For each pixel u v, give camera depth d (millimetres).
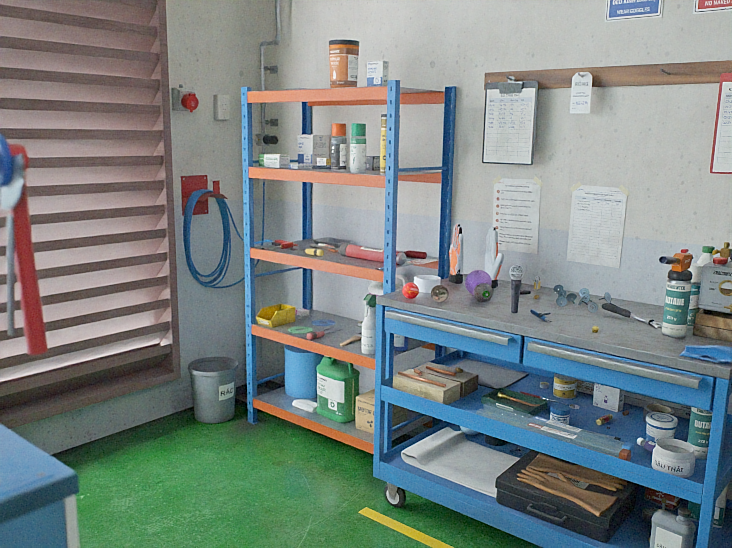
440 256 3097
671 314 2086
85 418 3239
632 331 2158
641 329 2182
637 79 2448
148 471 2994
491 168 2892
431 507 2740
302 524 2607
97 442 3264
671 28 2368
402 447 2845
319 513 2684
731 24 2250
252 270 3352
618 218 2577
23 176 829
